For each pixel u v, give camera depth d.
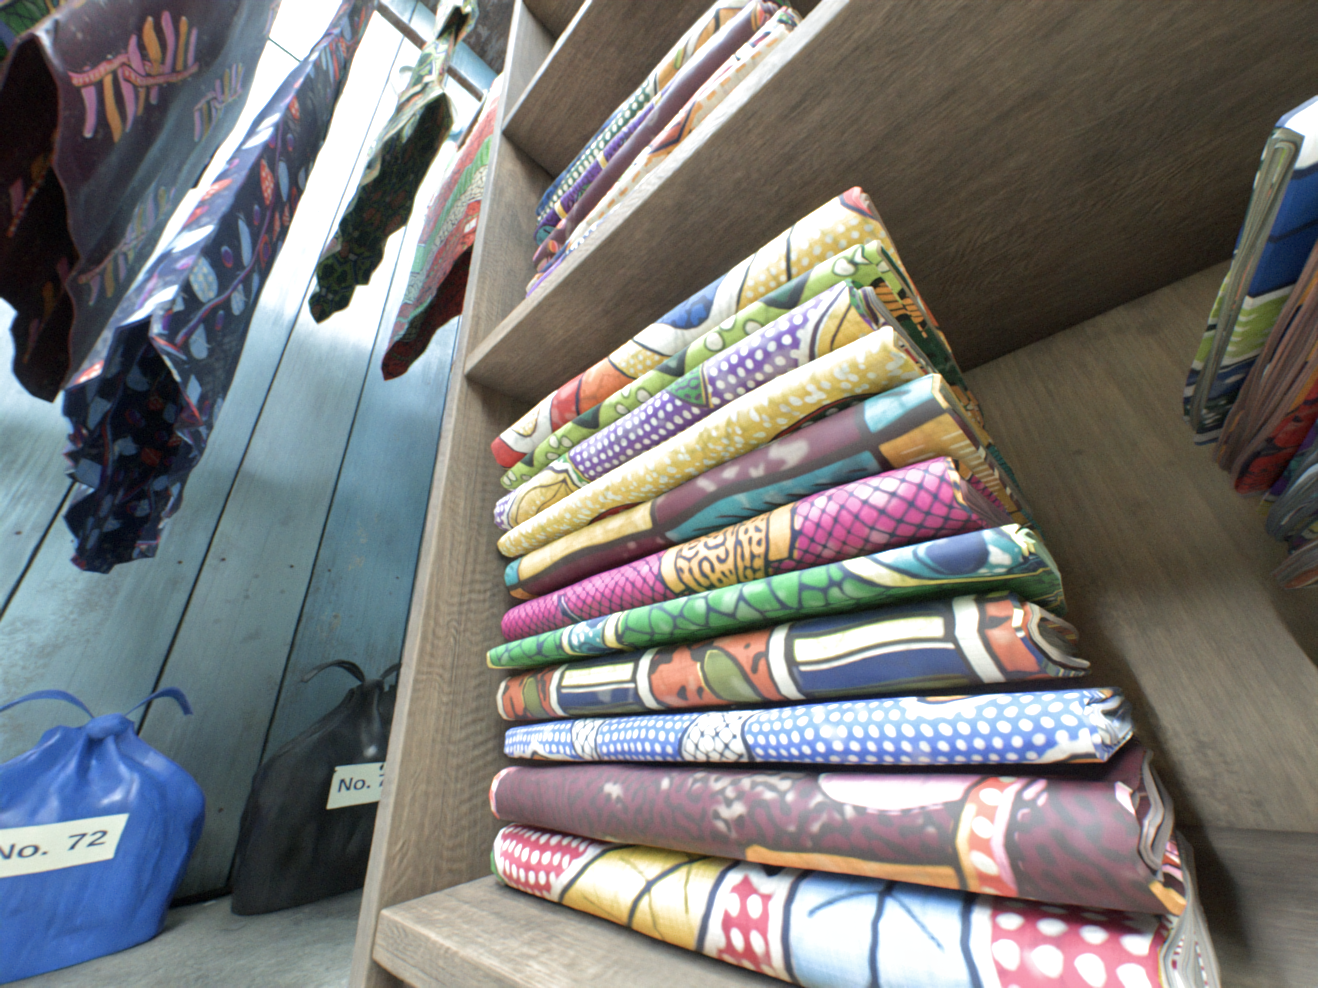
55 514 0.713
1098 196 0.292
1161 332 0.361
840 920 0.141
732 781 0.176
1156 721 0.306
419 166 0.764
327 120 0.694
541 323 0.355
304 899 0.640
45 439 0.724
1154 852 0.116
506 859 0.254
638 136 0.389
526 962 0.180
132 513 0.677
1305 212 0.128
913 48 0.219
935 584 0.157
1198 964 0.123
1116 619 0.332
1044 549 0.161
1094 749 0.120
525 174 0.574
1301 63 0.235
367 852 0.697
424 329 0.948
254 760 0.767
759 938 0.154
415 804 0.273
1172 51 0.227
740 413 0.208
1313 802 0.259
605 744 0.226
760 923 0.155
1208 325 0.188
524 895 0.250
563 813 0.224
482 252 0.472
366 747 0.751
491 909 0.234
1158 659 0.313
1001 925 0.122
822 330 0.192
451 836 0.281
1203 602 0.307
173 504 0.501
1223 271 0.347
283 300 1.051
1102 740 0.121
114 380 0.388
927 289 0.350
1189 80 0.238
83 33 0.349
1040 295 0.364
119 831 0.555
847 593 0.165
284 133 0.427
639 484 0.253
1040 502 0.381
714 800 0.173
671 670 0.208
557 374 0.408
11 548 0.665
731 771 0.184
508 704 0.290
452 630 0.323
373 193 1.022
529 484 0.327
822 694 0.174
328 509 0.985
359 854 0.687
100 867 0.539
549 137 0.576
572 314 0.349
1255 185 0.135
